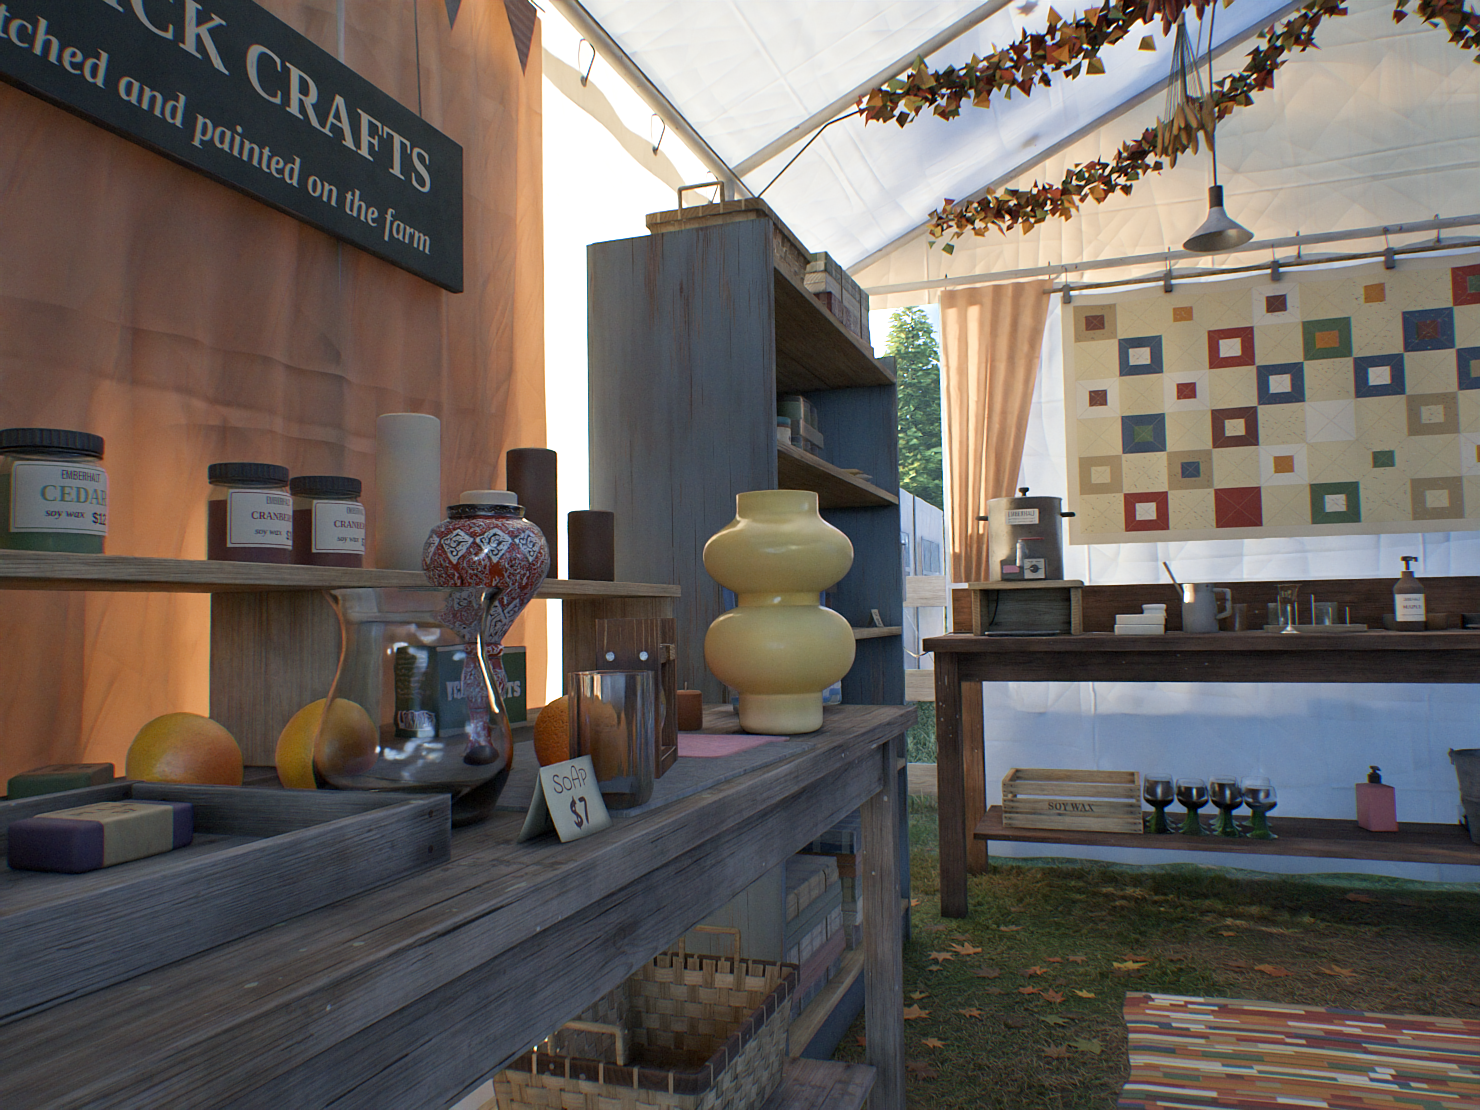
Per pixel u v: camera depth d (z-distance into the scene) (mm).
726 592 1580
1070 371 3777
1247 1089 2007
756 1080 1462
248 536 1035
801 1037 1994
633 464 2035
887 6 2705
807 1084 1562
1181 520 3632
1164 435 3666
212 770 777
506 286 1929
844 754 1266
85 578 781
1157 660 3037
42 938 414
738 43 2597
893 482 3028
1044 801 3261
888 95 2959
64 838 602
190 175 1273
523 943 666
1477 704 3401
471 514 1004
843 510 3072
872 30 2777
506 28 1962
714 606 1966
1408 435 3421
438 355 1724
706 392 1992
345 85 1482
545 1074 1281
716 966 1640
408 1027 559
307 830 556
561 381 2199
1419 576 3466
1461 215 3486
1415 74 3552
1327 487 3491
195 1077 382
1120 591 3633
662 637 1070
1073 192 3732
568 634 1855
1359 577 3523
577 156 2309
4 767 1045
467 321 1812
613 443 2051
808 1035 2021
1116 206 3846
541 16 2190
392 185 1571
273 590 1104
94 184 1150
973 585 3403
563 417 2201
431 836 645
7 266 1071
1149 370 3696
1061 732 3811
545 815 733
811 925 2173
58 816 629
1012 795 3430
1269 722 3589
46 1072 356
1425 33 3545
